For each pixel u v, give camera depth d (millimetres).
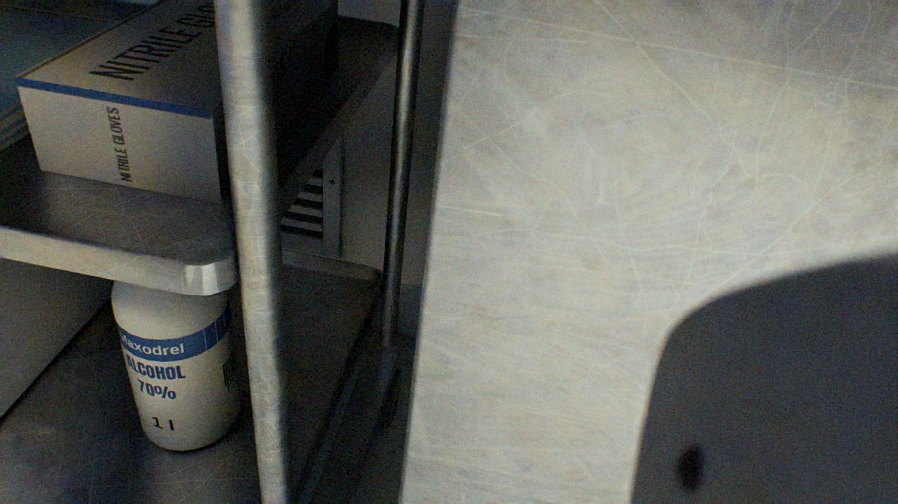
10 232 333
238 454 611
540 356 215
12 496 556
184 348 534
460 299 208
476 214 189
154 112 375
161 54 425
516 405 230
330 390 682
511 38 160
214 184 396
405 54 629
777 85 154
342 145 874
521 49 161
